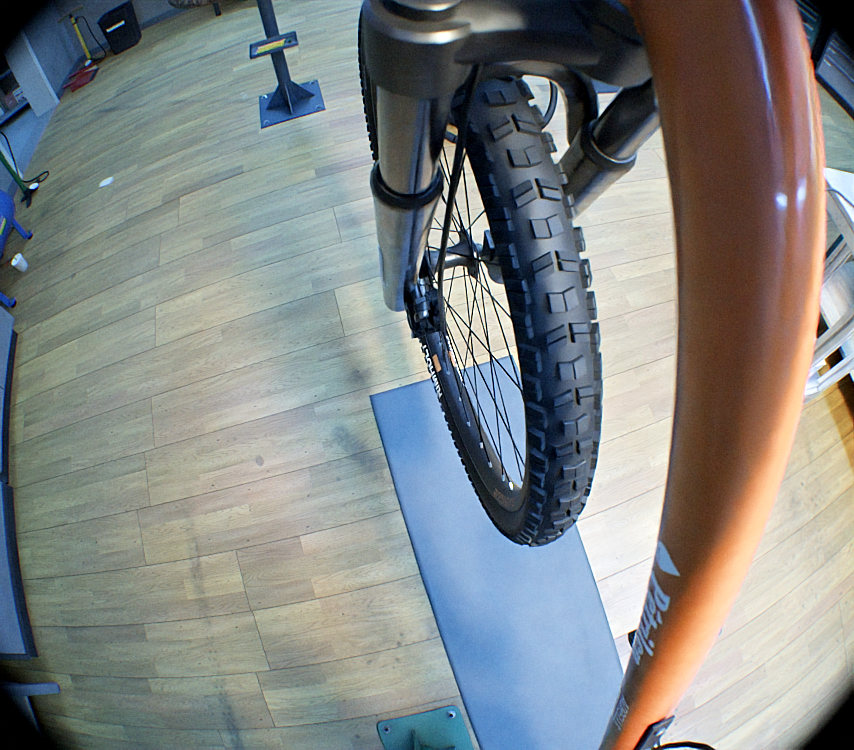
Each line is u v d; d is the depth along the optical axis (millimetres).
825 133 2007
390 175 240
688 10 77
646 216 1634
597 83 1999
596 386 319
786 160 81
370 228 1630
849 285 1255
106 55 2692
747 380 114
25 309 1598
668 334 1435
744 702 934
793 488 1201
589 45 126
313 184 1735
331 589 1171
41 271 1679
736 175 92
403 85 150
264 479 1295
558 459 329
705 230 109
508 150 262
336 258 1583
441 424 1341
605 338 1435
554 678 1045
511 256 277
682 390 142
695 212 111
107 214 1776
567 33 123
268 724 1002
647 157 1773
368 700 1042
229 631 1116
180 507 1261
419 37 122
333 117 1910
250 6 2659
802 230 89
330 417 1363
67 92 2499
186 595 1155
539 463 340
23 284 1661
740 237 99
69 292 1609
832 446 1243
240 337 1478
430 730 994
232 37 2415
